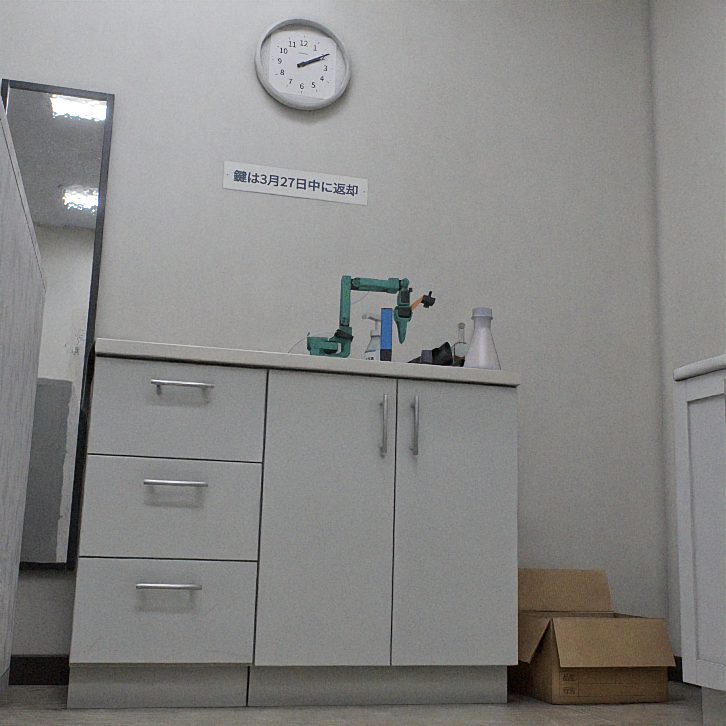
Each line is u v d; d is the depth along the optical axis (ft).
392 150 9.938
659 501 10.010
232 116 9.546
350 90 9.937
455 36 10.382
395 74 10.107
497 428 8.103
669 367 10.146
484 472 8.001
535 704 7.911
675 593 9.722
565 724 7.040
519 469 9.665
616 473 9.939
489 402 8.127
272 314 9.285
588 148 10.566
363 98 9.959
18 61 9.084
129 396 7.356
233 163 9.451
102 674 7.163
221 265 9.241
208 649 7.173
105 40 9.345
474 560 7.840
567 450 9.841
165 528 7.249
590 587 9.227
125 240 9.041
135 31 9.442
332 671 7.607
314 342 8.356
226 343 9.116
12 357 4.910
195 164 9.356
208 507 7.360
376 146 9.899
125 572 7.118
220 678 7.377
